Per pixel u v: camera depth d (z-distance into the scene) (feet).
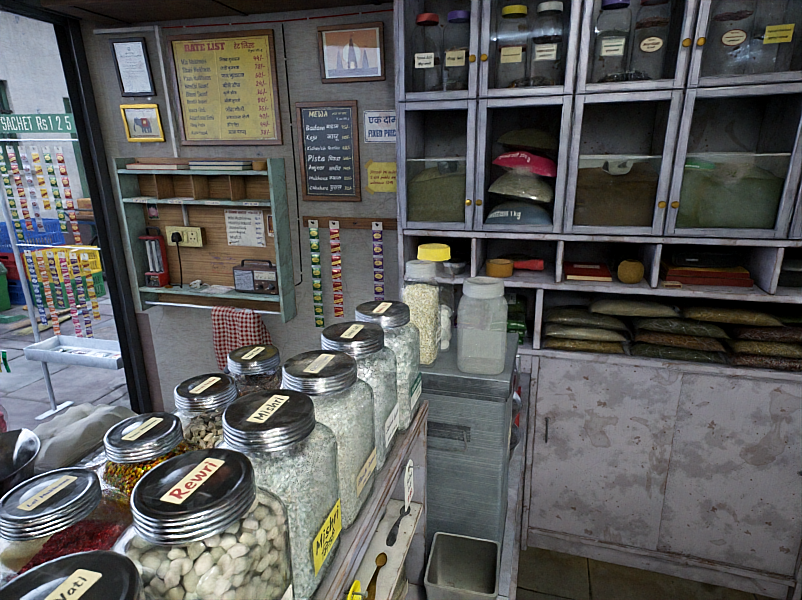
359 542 1.850
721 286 5.421
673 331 5.538
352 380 1.879
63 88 19.800
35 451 3.482
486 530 3.106
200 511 1.146
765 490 5.752
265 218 7.616
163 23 7.202
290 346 8.190
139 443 1.960
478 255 6.014
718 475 5.846
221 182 7.645
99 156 7.978
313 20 6.625
